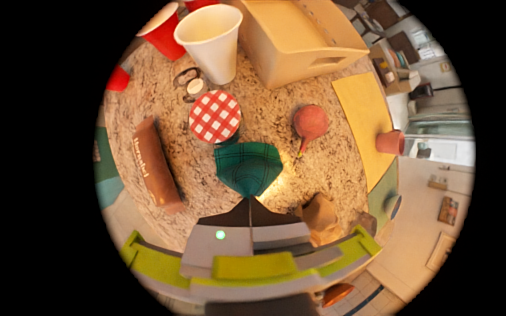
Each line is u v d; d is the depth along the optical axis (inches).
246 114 8.63
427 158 96.26
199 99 4.23
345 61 7.84
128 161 5.06
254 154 9.12
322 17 7.03
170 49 4.12
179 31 2.22
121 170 4.63
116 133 4.00
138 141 4.08
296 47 8.77
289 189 10.44
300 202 10.97
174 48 4.34
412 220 26.28
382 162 15.07
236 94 8.16
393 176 17.44
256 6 6.53
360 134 12.53
